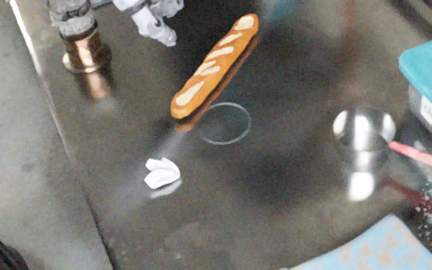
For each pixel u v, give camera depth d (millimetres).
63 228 2036
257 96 1044
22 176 2183
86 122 1046
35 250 1996
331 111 1008
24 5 1253
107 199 947
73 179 2153
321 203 905
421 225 868
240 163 963
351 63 1068
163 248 886
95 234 2010
